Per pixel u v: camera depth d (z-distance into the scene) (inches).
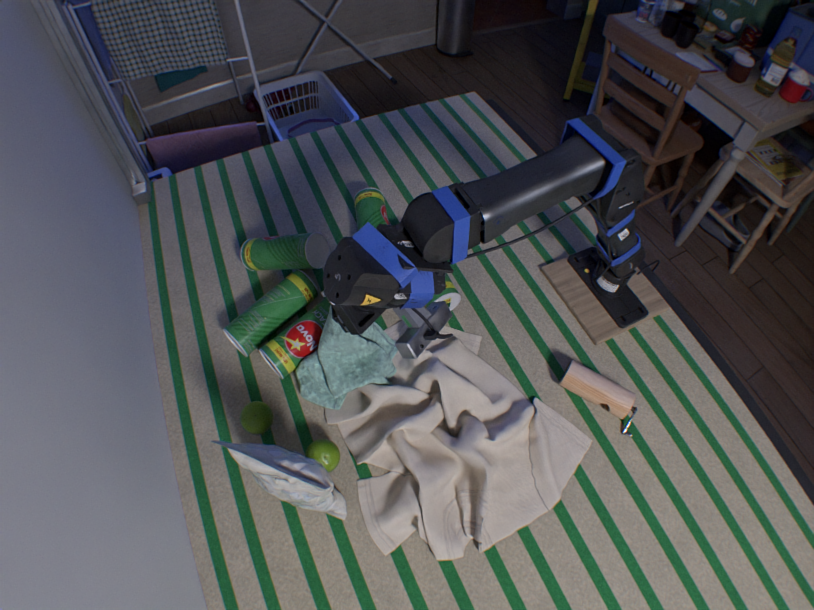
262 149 45.01
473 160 43.72
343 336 27.42
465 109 48.59
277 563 24.69
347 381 29.03
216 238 38.40
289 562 24.74
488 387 30.67
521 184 18.76
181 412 29.78
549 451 27.57
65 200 24.57
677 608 22.57
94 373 21.70
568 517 25.95
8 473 12.61
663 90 56.37
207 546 25.09
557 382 30.90
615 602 23.09
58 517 14.30
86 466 17.67
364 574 24.42
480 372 31.20
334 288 19.02
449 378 28.40
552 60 115.32
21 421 14.37
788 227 80.56
